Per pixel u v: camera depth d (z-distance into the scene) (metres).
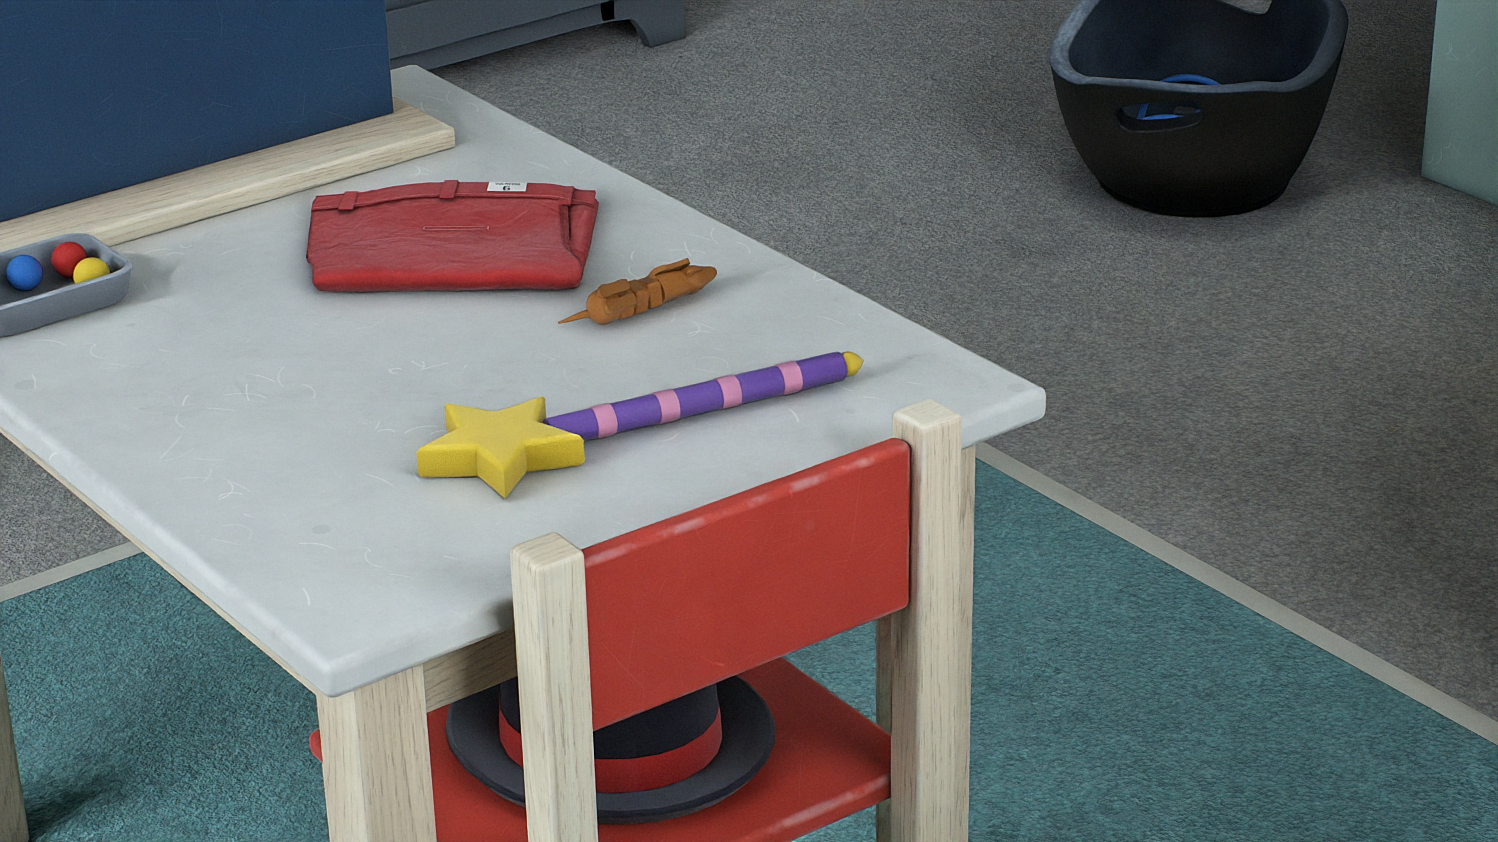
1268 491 2.715
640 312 1.888
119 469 1.720
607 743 1.765
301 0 2.080
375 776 1.613
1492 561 2.597
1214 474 2.745
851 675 2.441
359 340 1.866
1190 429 2.825
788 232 3.247
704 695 1.788
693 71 3.685
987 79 3.645
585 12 3.677
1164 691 2.412
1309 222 3.248
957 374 1.810
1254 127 3.107
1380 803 2.269
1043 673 2.439
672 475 1.702
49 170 2.006
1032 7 3.871
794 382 1.777
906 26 3.815
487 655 1.648
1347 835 2.233
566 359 1.837
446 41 3.547
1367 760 2.320
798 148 3.459
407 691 1.605
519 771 1.799
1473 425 2.823
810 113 3.555
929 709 1.752
